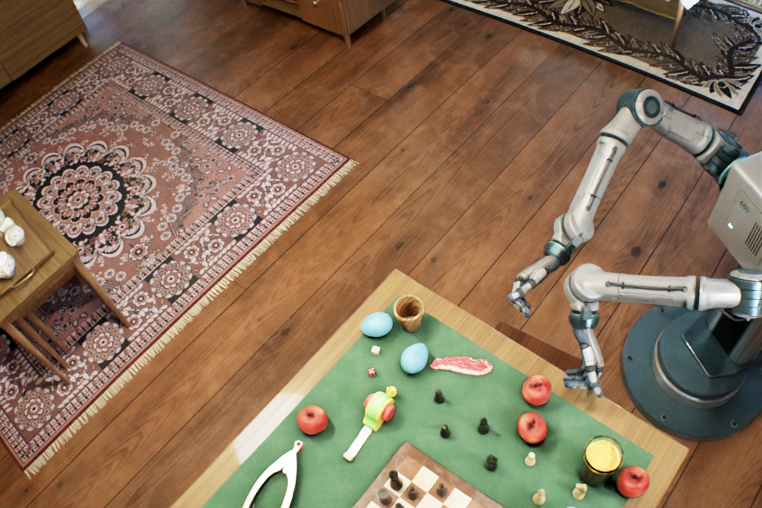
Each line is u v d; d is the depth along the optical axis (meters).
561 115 2.998
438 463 1.342
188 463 2.207
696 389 1.967
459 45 3.427
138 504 2.133
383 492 1.275
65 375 2.488
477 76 3.248
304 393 1.500
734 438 1.980
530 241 2.584
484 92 3.165
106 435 2.311
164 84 3.584
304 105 3.288
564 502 1.265
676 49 3.192
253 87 3.445
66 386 2.456
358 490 1.343
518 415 1.395
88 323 2.631
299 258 2.692
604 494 1.261
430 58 3.388
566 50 3.293
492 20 3.535
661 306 2.270
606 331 2.296
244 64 3.591
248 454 1.425
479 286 2.490
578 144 2.871
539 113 3.025
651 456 1.291
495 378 1.456
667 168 2.717
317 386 1.506
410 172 2.901
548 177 2.775
